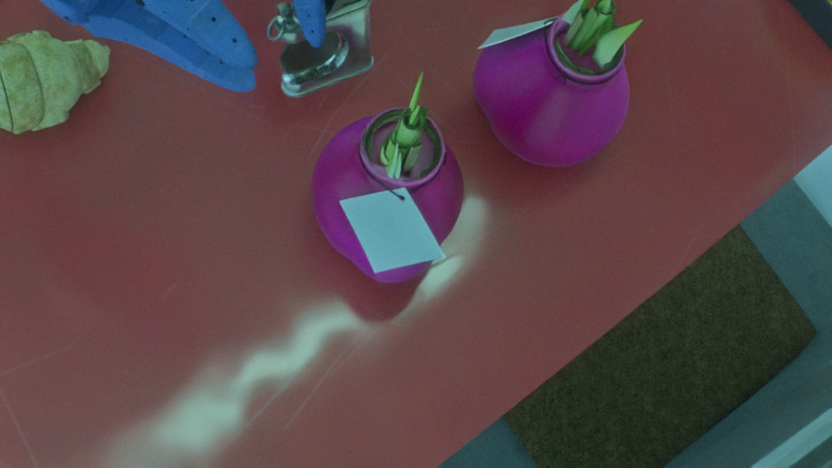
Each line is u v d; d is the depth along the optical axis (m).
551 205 0.714
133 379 0.652
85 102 0.700
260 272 0.680
